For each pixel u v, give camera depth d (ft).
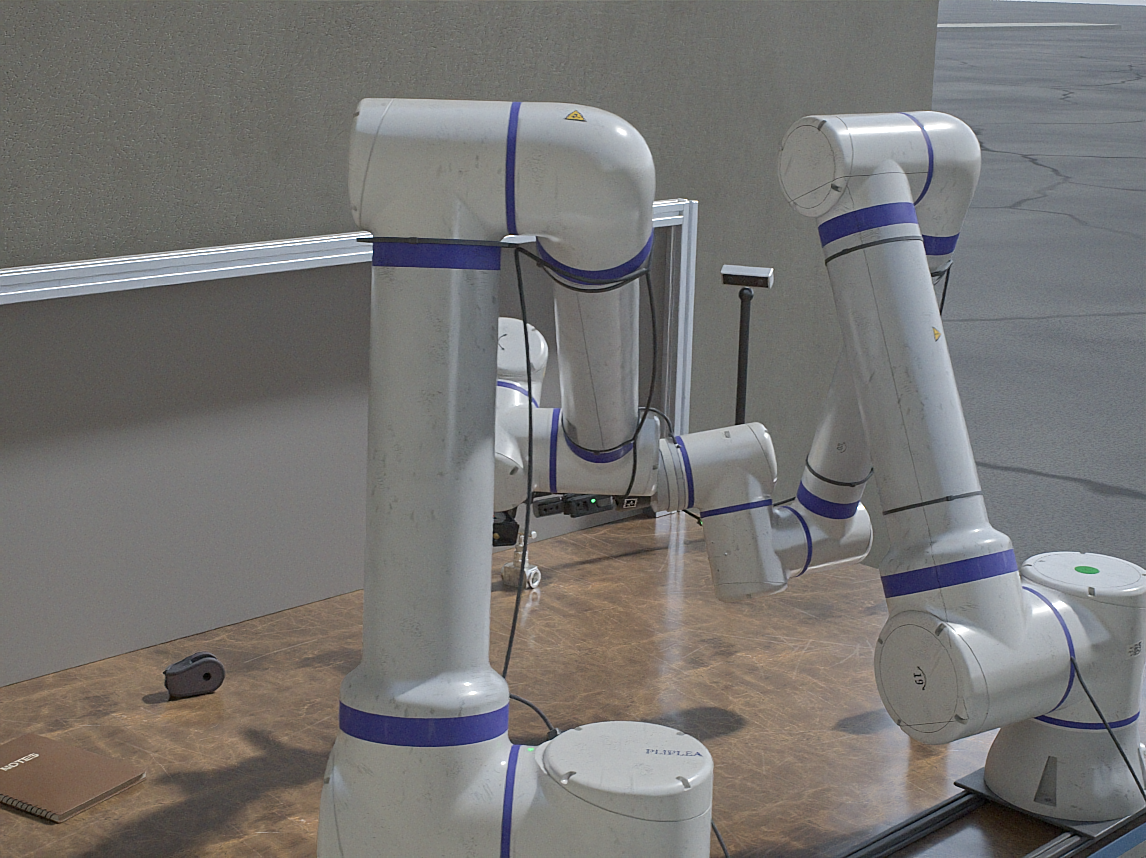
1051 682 6.848
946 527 6.823
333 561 9.643
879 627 9.441
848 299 7.002
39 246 8.344
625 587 9.952
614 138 5.210
